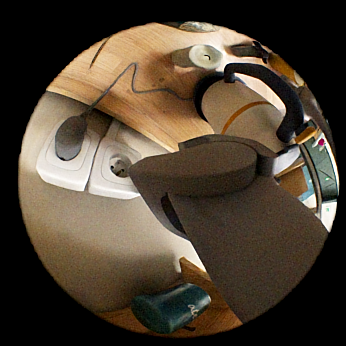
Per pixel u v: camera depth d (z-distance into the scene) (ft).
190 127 0.969
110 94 0.441
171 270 0.533
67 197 0.238
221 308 0.207
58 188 0.203
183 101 0.669
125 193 0.402
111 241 0.346
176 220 0.273
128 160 0.478
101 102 0.377
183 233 0.258
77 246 0.192
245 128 0.326
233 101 0.334
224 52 0.192
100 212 0.364
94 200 0.357
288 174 0.813
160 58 0.280
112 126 0.520
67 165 0.197
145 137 0.854
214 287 0.353
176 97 0.603
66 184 0.215
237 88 0.317
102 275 0.203
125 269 0.316
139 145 0.755
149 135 0.756
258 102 0.248
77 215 0.258
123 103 0.556
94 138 0.318
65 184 0.213
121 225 0.431
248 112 0.285
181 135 1.067
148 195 0.219
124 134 0.645
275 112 0.222
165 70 0.385
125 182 0.413
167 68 0.371
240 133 0.355
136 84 0.445
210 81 0.444
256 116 0.270
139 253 0.434
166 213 0.237
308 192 2.924
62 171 0.176
